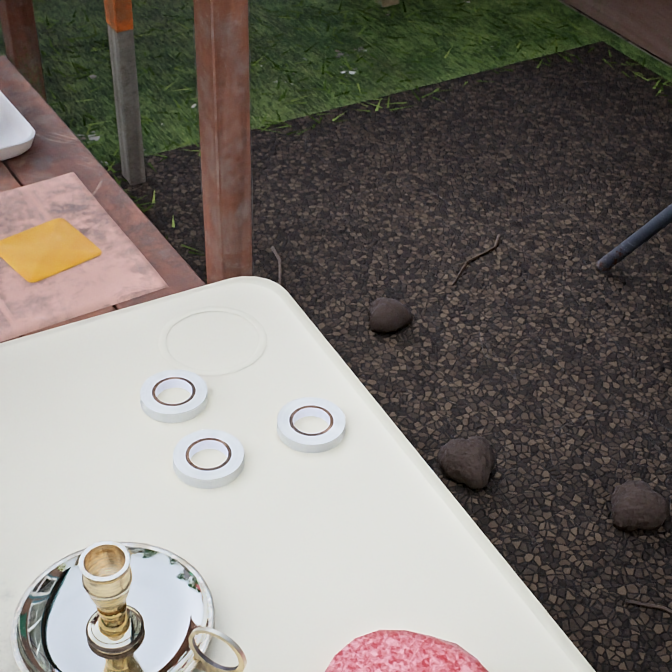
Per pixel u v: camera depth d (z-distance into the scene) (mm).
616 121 1877
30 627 646
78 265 1128
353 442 779
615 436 1309
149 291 1101
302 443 765
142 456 762
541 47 2077
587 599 1130
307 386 821
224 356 843
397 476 756
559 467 1268
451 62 2021
